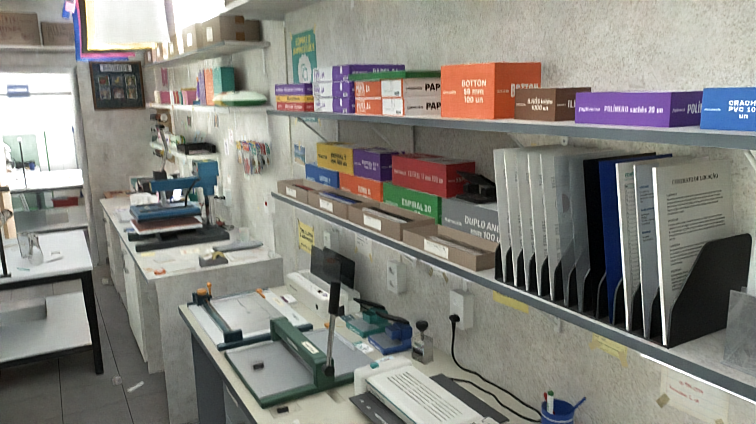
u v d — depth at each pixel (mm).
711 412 1199
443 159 1800
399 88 1623
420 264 2104
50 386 3716
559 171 1202
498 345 1773
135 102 6264
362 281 2527
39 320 4186
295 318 2303
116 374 3856
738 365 903
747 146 816
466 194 1694
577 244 1195
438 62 1868
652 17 1210
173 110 5649
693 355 951
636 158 1105
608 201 1069
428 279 2069
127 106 6232
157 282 3061
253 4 2586
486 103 1370
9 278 3506
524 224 1253
